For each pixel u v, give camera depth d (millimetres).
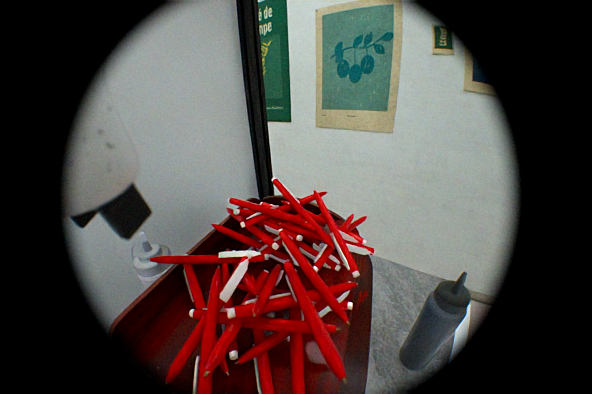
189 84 414
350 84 1116
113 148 64
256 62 508
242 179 605
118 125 67
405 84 951
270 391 135
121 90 313
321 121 1315
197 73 421
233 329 141
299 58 1234
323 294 177
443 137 938
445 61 801
